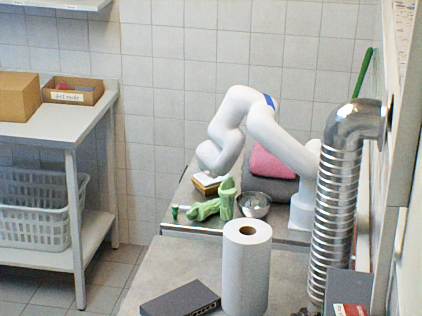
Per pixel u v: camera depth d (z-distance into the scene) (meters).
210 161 2.248
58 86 3.358
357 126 1.676
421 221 0.988
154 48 3.374
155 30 3.334
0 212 3.351
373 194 1.920
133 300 1.937
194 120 3.502
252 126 2.067
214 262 2.097
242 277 1.816
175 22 3.298
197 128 3.518
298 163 2.076
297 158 2.070
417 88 1.064
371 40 3.149
